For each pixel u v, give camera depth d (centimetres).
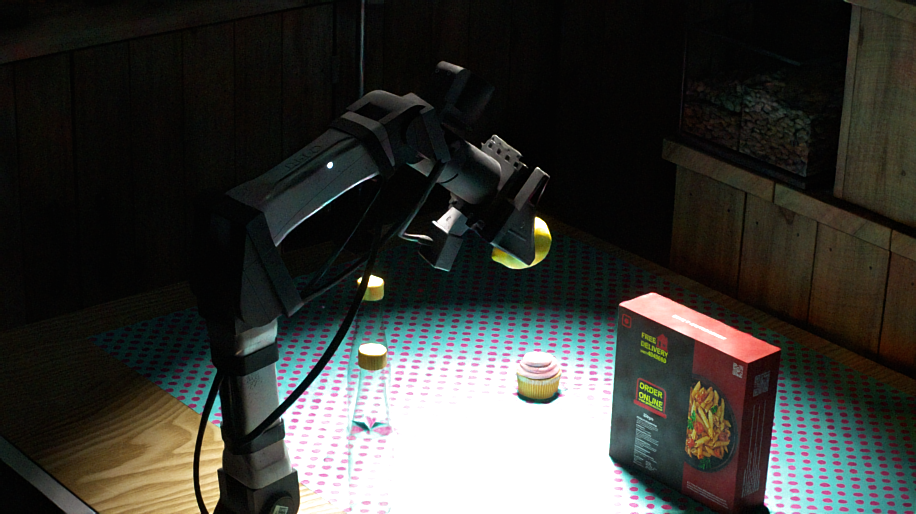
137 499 240.5
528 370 267.9
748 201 302.9
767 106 297.0
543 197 453.0
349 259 312.2
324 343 283.3
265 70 391.2
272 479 215.3
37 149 363.2
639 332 245.0
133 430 257.0
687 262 316.5
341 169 209.5
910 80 274.8
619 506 242.8
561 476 249.5
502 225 223.4
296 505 219.1
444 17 416.6
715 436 239.0
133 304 293.7
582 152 456.5
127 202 380.2
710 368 237.0
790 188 294.8
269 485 215.3
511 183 223.9
